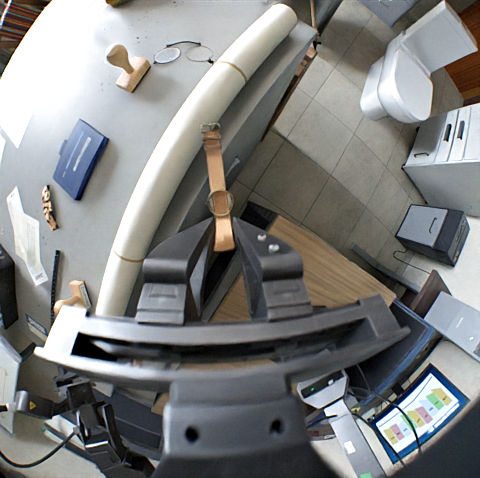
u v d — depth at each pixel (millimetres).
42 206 224
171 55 207
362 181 1193
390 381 425
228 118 241
